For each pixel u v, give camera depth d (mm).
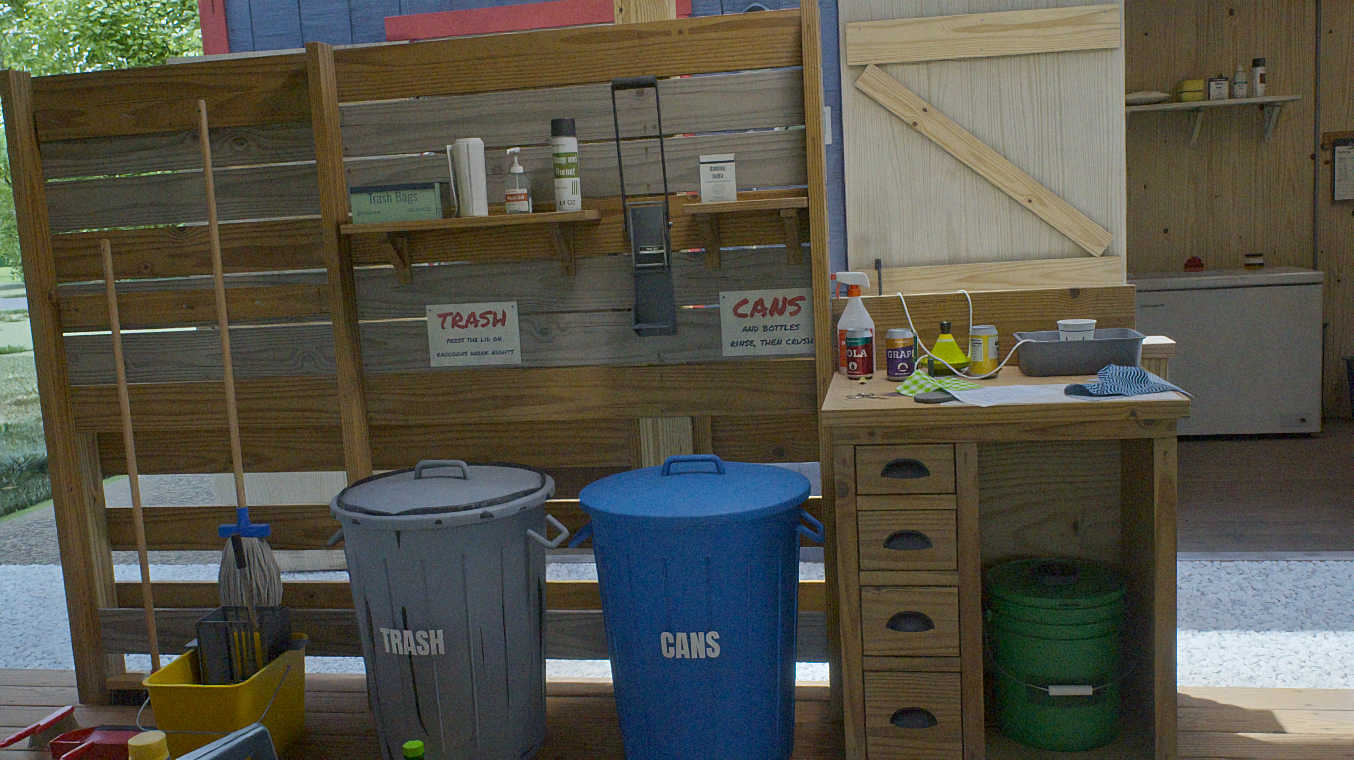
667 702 2823
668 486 2865
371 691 3066
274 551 4892
